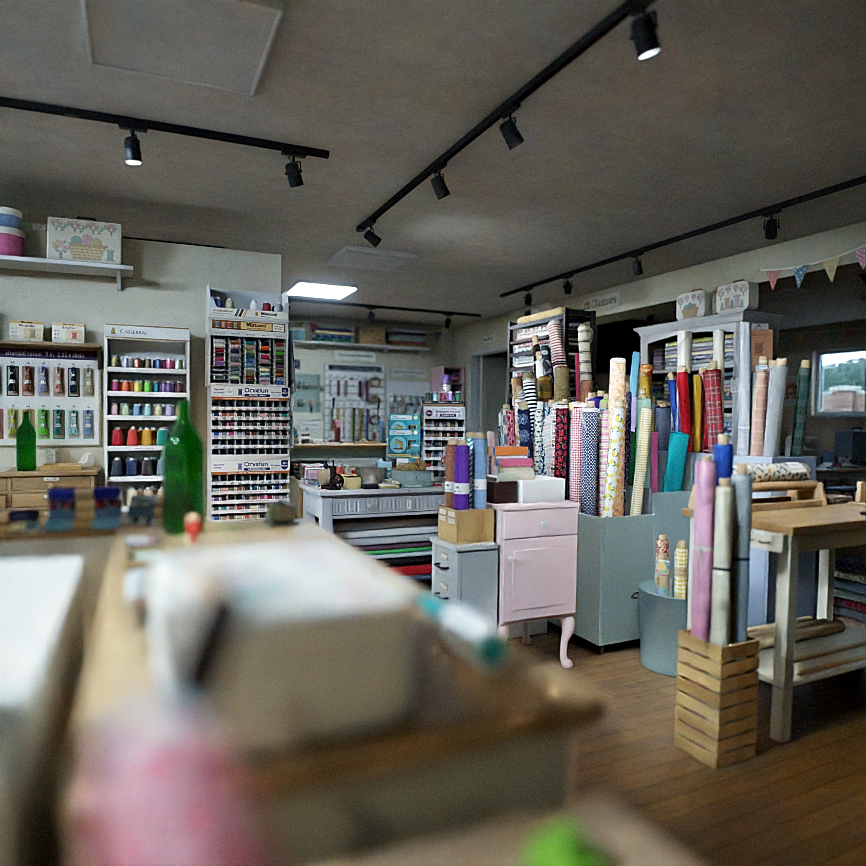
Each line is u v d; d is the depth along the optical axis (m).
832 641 2.751
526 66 2.415
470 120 2.873
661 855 0.527
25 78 2.488
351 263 5.436
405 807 0.594
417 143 3.125
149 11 2.020
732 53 2.286
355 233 4.680
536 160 3.313
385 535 3.874
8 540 1.651
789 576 2.285
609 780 2.069
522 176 3.538
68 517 1.720
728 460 2.247
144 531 1.573
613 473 3.173
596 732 2.397
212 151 3.227
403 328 9.107
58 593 0.938
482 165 3.391
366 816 0.578
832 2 1.972
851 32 2.124
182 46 2.223
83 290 3.833
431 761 0.585
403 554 3.869
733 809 1.901
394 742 0.567
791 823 1.826
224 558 0.770
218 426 3.886
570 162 3.331
